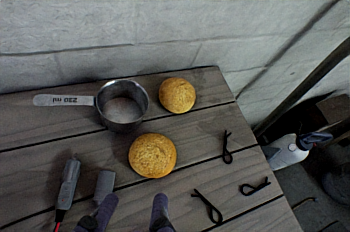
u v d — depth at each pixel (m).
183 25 0.353
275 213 0.362
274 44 0.509
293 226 0.359
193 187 0.349
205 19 0.358
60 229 0.279
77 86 0.382
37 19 0.259
